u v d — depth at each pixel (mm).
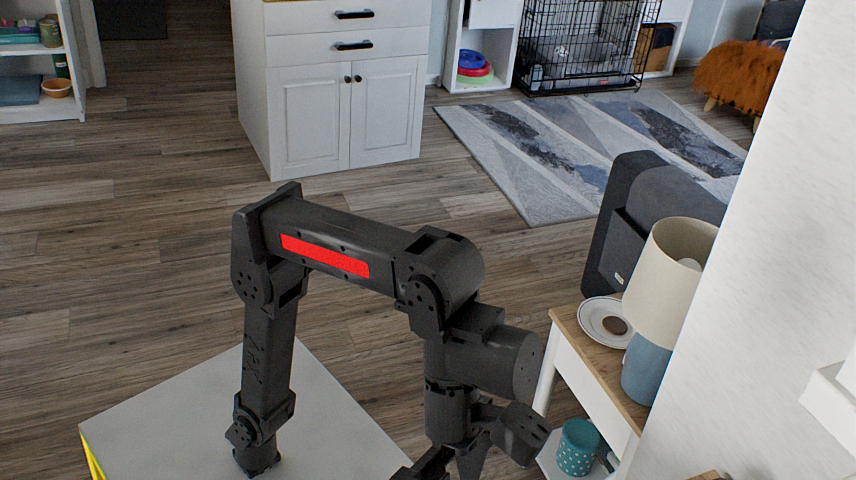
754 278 987
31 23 3165
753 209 973
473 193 3147
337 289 2488
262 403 874
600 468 1853
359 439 1048
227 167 3085
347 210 2914
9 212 2636
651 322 1289
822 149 859
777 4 4234
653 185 2070
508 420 621
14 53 3003
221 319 2296
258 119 3042
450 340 621
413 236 635
